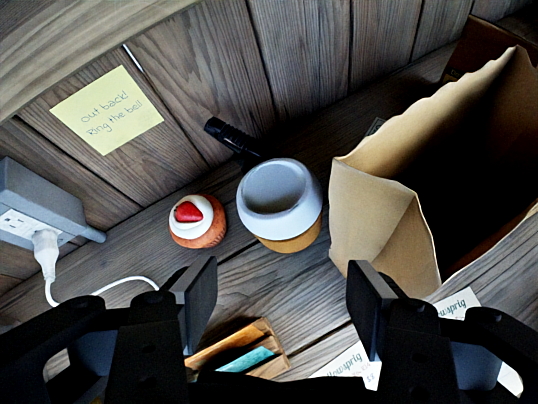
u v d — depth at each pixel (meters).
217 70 0.320
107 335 0.071
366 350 0.089
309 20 0.320
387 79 0.455
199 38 0.281
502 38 0.283
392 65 0.452
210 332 0.352
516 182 0.210
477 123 0.225
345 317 0.328
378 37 0.388
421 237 0.133
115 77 0.271
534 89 0.151
